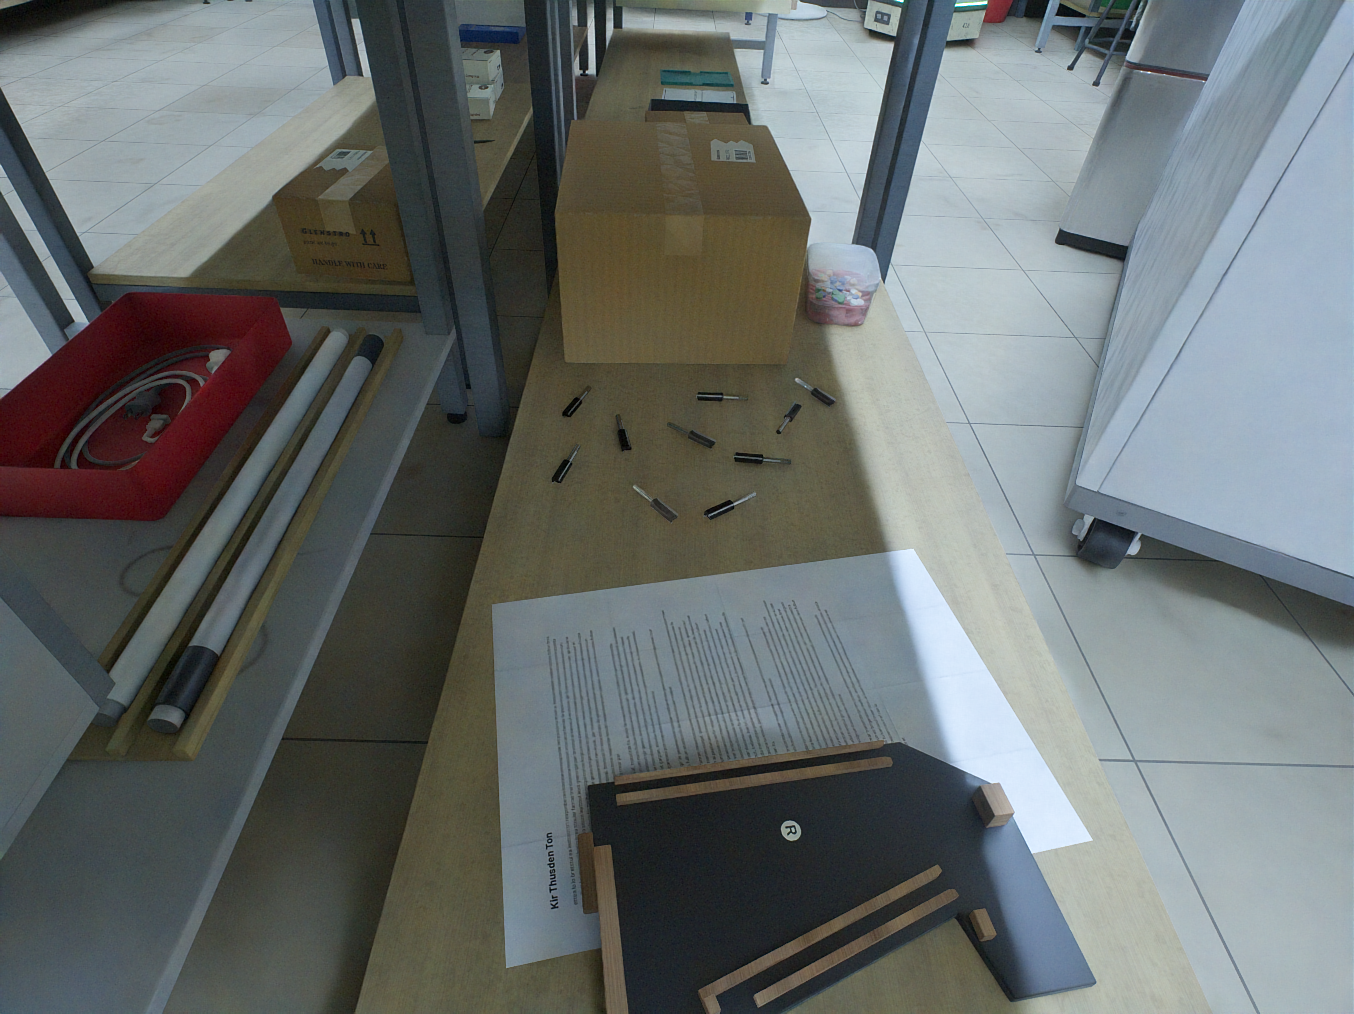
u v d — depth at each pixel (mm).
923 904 481
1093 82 2967
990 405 1258
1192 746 793
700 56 2393
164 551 729
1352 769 780
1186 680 856
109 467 813
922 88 1076
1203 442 800
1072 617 919
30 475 713
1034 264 1688
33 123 2138
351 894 653
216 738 586
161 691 582
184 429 787
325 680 811
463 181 877
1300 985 629
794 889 491
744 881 493
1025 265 1682
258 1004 590
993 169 2167
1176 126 1526
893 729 592
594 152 993
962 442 1178
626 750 570
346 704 791
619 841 509
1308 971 637
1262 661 880
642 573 705
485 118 1739
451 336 1061
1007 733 593
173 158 1973
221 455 840
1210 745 795
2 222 955
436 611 887
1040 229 1843
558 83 1162
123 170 1896
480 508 1022
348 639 853
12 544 728
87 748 569
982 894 493
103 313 926
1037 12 4090
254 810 704
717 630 658
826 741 582
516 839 517
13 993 456
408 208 930
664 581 699
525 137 2217
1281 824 733
